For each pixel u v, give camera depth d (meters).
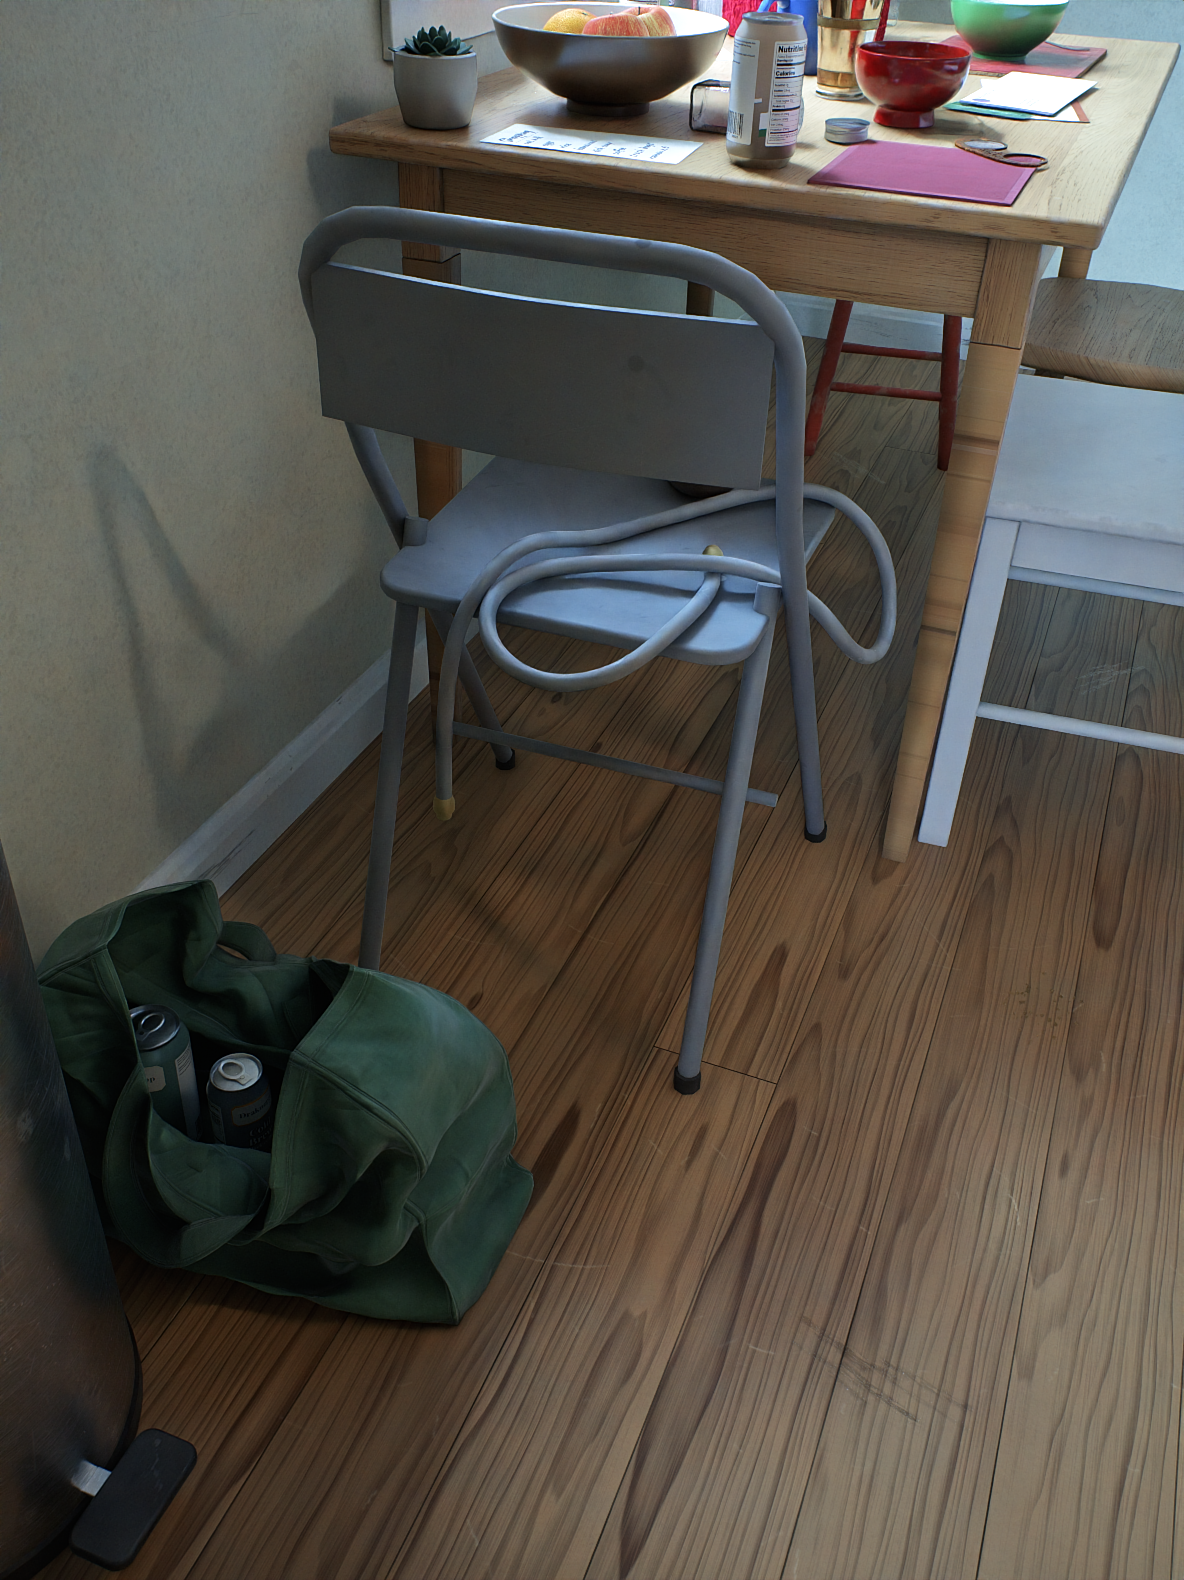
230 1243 1.082
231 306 1.390
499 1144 1.246
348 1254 1.108
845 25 1.582
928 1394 1.142
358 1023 1.093
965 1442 1.111
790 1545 1.042
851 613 2.218
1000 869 1.702
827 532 2.457
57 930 1.370
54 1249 0.916
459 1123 1.191
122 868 1.445
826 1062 1.434
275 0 1.343
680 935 1.585
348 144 1.416
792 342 0.988
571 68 1.427
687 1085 1.385
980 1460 1.099
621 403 1.036
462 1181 1.158
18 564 1.200
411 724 1.917
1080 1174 1.330
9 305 1.122
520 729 1.916
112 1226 1.203
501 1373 1.144
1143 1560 1.043
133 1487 1.016
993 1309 1.208
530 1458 1.088
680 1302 1.203
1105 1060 1.451
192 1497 1.056
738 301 0.969
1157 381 1.841
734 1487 1.075
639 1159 1.325
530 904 1.619
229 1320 1.175
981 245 1.305
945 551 1.470
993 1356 1.172
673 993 1.508
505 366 1.046
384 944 1.556
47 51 1.098
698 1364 1.157
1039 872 1.700
